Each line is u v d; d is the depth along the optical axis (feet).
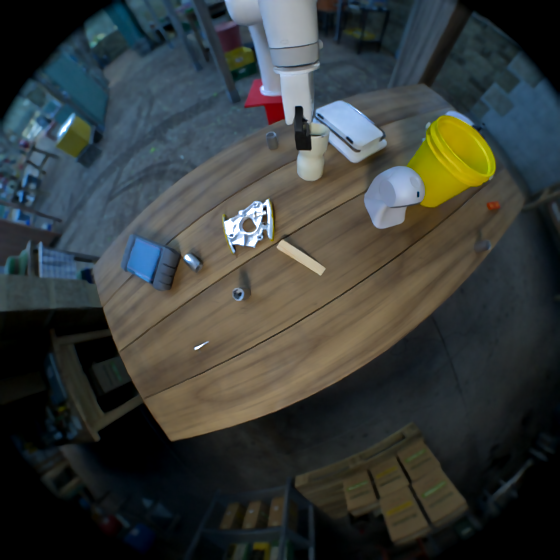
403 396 3.490
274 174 1.477
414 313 1.269
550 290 3.063
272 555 1.276
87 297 2.377
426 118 1.429
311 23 0.334
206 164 1.558
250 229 1.442
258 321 1.369
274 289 1.382
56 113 3.133
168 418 1.340
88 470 3.854
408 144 1.411
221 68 3.315
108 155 5.299
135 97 5.820
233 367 1.347
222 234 1.459
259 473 3.519
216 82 5.098
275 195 1.455
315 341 1.319
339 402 3.635
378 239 1.353
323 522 3.018
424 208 1.341
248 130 4.547
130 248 1.409
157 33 6.435
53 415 1.517
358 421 3.526
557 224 2.367
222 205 1.487
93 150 5.007
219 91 4.981
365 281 1.331
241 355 1.352
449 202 1.322
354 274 1.344
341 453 3.437
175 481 3.607
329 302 1.371
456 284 1.250
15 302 0.965
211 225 1.477
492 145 3.839
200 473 3.623
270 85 1.456
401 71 1.715
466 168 0.718
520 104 2.009
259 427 3.708
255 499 3.039
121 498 3.537
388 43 4.320
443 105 1.435
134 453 3.833
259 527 2.126
